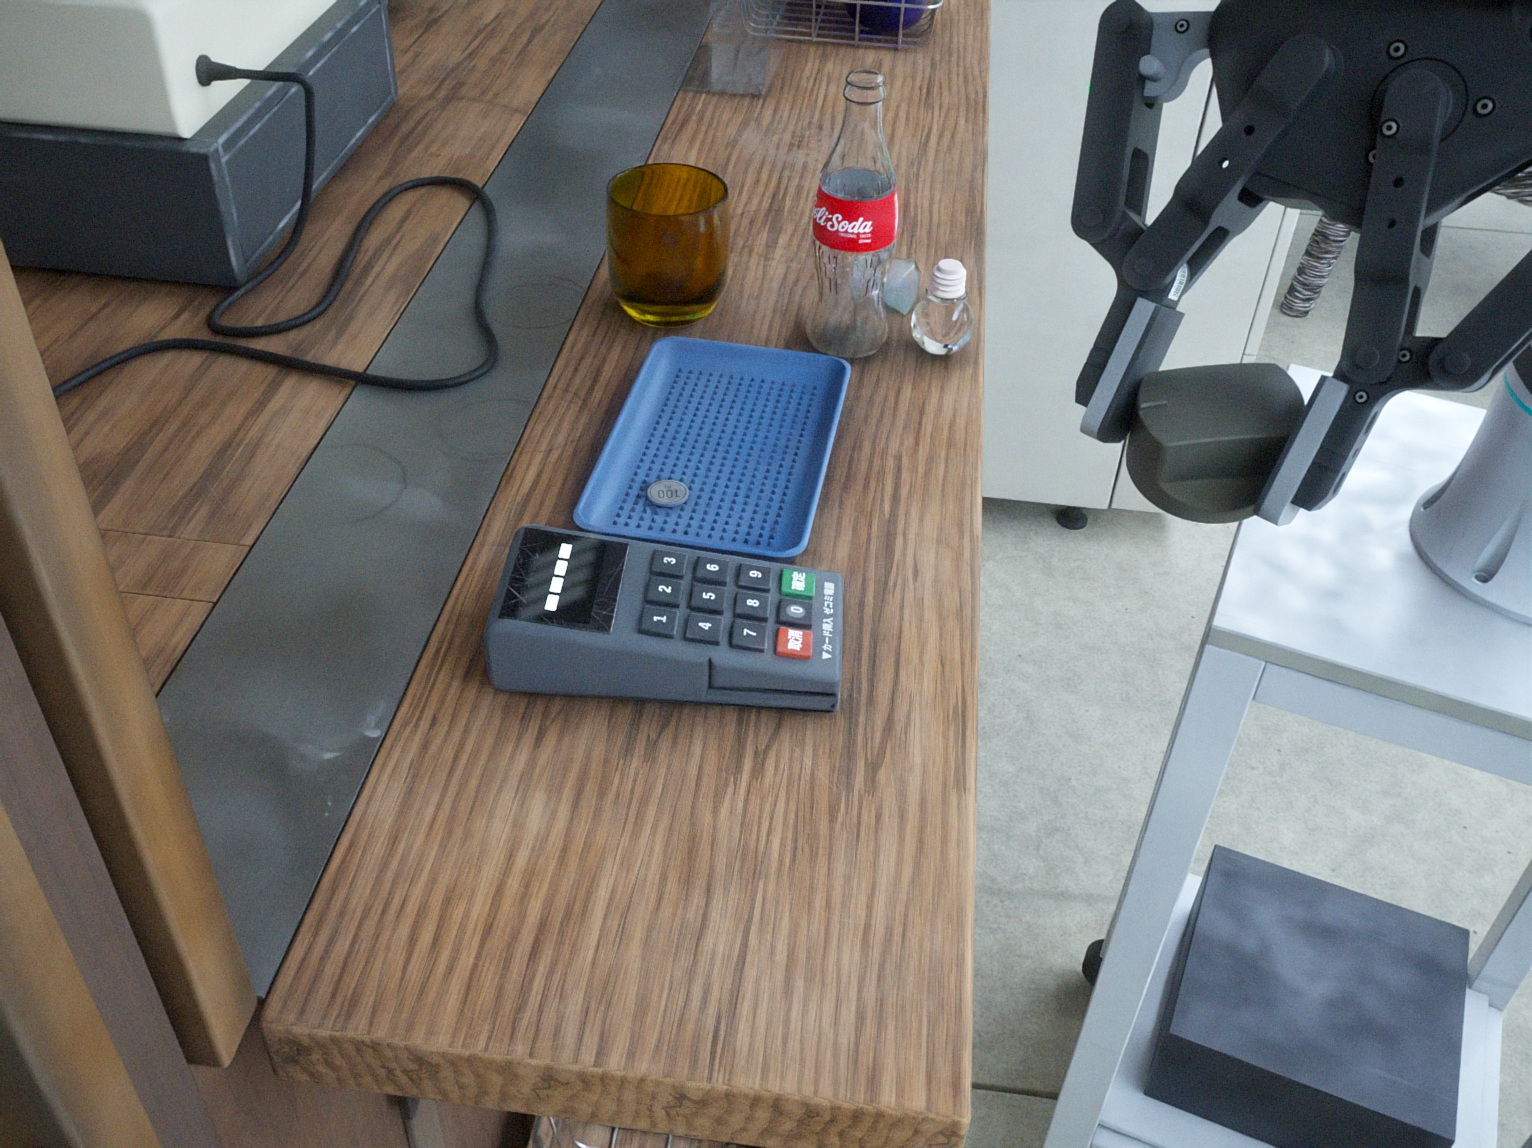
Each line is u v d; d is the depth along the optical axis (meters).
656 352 0.882
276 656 0.685
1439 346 0.324
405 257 0.996
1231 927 1.289
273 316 0.929
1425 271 0.342
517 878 0.590
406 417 0.843
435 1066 0.539
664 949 0.566
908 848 0.609
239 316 0.928
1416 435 1.040
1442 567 0.914
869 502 0.795
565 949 0.564
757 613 0.669
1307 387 1.085
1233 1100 1.221
